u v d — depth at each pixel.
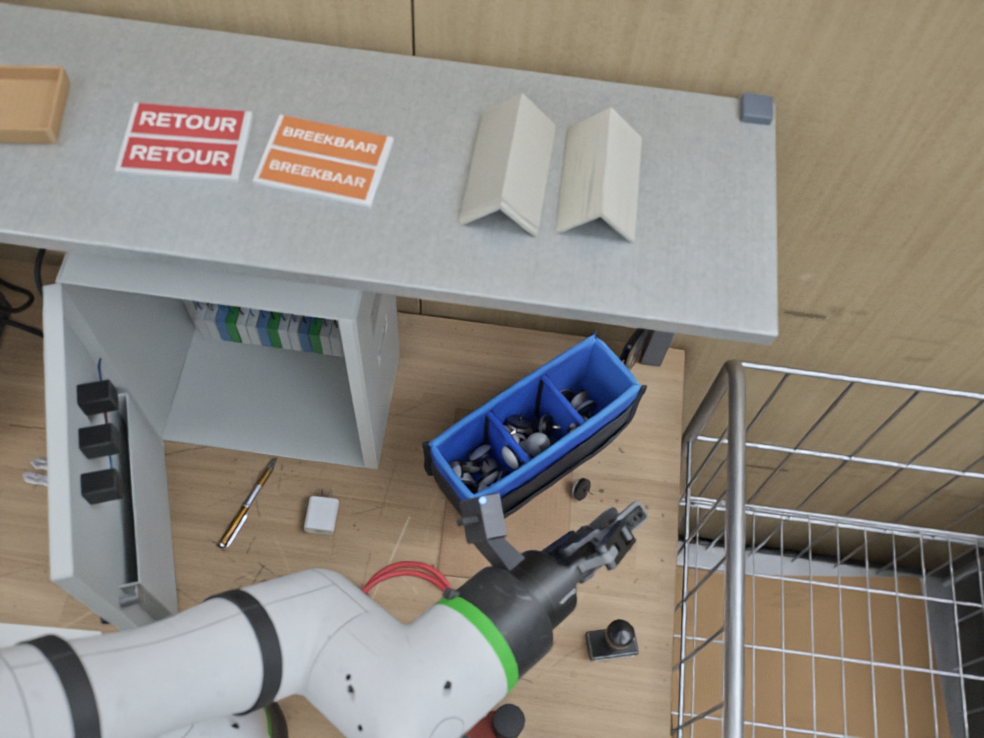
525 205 0.847
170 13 0.975
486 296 0.831
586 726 1.162
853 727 1.845
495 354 1.384
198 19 0.978
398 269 0.839
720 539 2.177
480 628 0.839
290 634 0.832
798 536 2.095
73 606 1.198
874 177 1.057
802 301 1.289
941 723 1.855
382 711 0.787
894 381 1.447
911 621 1.942
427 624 0.844
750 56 0.929
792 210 1.124
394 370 1.336
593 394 1.336
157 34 0.948
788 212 1.129
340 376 1.354
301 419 1.322
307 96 0.922
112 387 0.998
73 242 0.839
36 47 0.934
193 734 0.903
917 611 1.952
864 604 1.953
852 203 1.100
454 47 0.967
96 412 1.002
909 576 2.025
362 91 0.927
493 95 0.933
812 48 0.910
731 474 1.213
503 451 1.199
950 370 1.398
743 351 1.425
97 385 0.990
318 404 1.333
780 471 1.797
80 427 0.979
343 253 0.843
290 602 0.852
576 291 0.837
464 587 0.886
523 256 0.850
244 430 1.311
